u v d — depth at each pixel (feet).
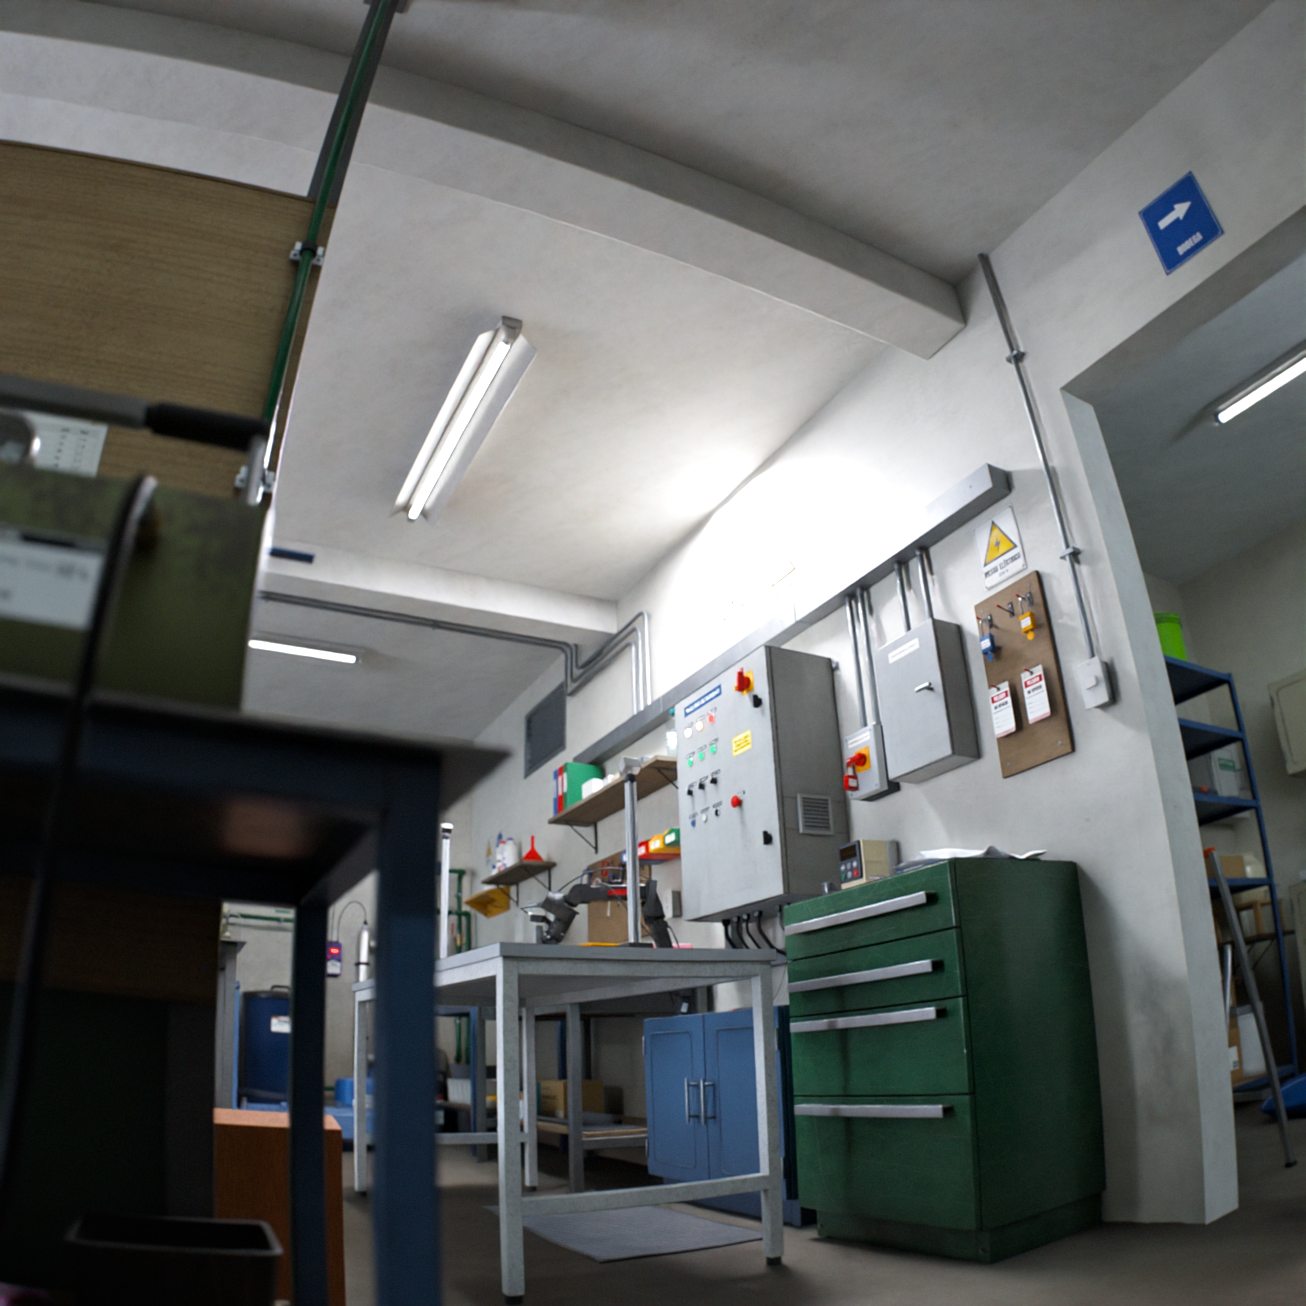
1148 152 6.890
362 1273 5.763
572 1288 5.607
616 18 6.357
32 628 1.778
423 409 10.972
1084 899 6.843
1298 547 13.506
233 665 1.974
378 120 6.536
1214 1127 5.505
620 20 6.376
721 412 11.268
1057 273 7.879
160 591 1.947
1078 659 7.288
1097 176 7.446
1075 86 6.740
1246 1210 5.230
